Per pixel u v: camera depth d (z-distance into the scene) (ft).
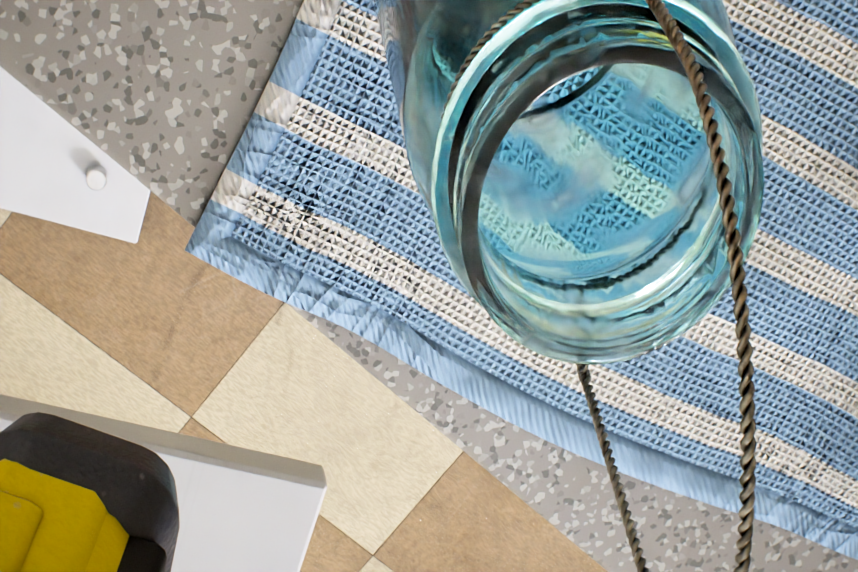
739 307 0.883
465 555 5.739
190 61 1.554
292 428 5.380
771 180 1.722
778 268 1.767
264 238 1.643
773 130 1.696
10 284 4.973
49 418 0.371
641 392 1.811
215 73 1.564
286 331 5.216
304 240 1.649
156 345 5.153
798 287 1.782
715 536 1.925
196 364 5.209
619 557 1.914
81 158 4.788
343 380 5.334
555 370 1.778
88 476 0.362
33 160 4.765
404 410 5.428
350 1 1.551
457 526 5.677
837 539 1.953
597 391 1.800
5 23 1.508
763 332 1.803
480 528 5.699
